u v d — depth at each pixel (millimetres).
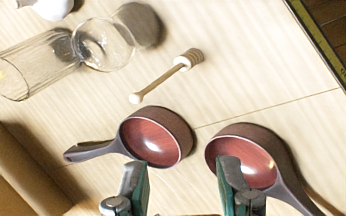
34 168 823
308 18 457
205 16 492
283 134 529
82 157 683
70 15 587
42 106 728
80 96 669
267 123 532
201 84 547
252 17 466
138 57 571
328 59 459
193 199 675
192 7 493
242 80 515
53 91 693
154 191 710
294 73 478
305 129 511
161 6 512
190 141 594
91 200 816
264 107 521
